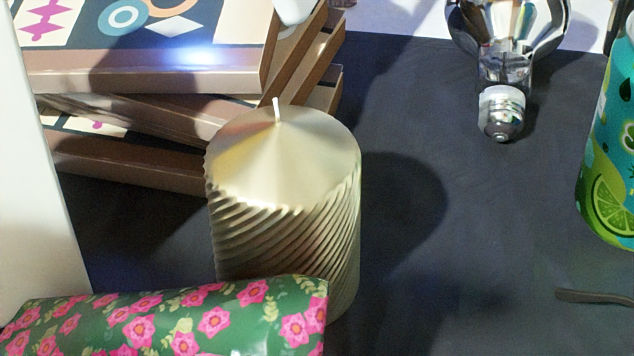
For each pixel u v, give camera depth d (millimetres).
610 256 416
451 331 386
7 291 374
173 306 305
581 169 425
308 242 346
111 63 406
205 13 418
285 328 284
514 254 419
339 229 353
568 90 516
